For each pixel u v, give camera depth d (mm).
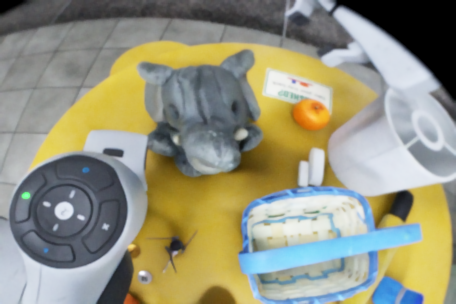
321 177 416
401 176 282
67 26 1135
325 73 413
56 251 152
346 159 375
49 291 175
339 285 385
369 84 1033
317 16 986
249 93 282
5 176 1273
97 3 1095
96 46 1146
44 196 148
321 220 450
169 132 409
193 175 444
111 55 1148
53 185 149
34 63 1184
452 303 928
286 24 1028
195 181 466
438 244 428
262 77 429
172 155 436
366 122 284
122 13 1100
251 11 1034
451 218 1068
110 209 155
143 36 1118
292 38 1043
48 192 148
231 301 483
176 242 438
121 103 460
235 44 423
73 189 151
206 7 1055
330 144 421
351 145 343
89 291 190
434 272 436
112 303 216
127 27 1115
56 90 1196
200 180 465
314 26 1007
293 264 242
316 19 993
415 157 341
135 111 460
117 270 211
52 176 148
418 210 427
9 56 1188
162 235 481
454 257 1090
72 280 169
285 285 433
